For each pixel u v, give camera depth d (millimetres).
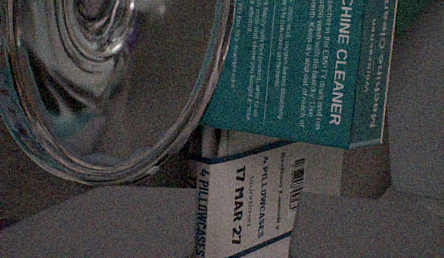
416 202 1224
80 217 125
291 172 978
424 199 1227
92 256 112
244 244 924
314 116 753
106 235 119
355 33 735
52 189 754
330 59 745
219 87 789
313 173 1014
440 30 1140
